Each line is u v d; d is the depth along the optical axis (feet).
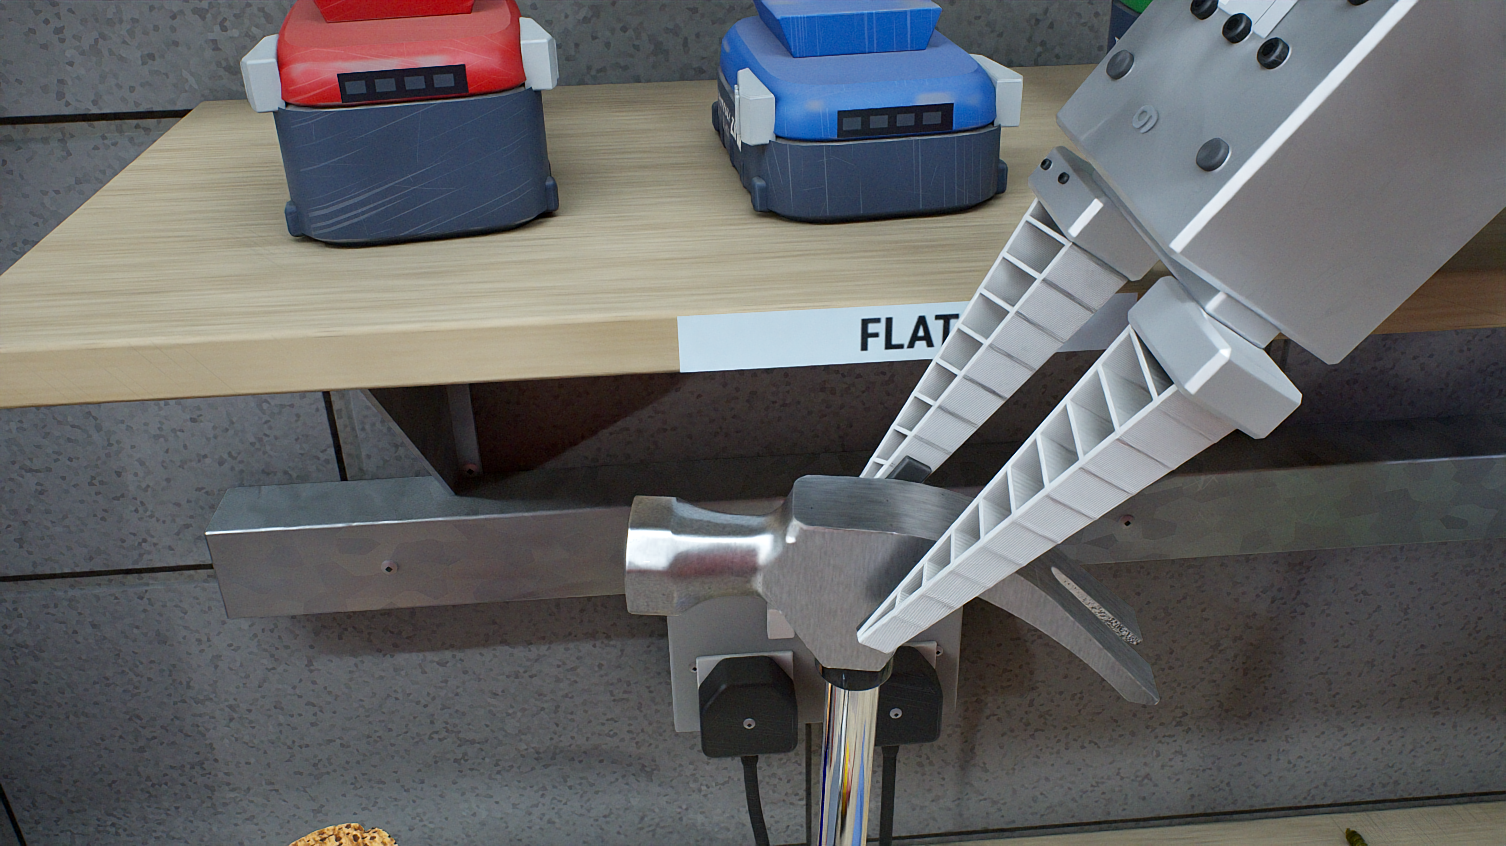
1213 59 0.790
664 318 1.069
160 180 1.412
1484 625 2.348
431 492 1.978
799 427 2.035
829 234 1.217
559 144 1.498
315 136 1.150
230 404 1.940
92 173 1.756
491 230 1.236
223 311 1.089
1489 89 0.724
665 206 1.298
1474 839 2.482
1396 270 0.794
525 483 1.995
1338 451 2.024
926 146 1.208
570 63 1.733
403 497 1.967
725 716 2.025
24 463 1.961
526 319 1.063
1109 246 0.927
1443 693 2.423
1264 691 2.385
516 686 2.244
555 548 1.954
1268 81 0.743
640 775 2.368
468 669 2.218
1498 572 2.290
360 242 1.210
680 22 1.718
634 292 1.105
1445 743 2.488
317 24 1.232
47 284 1.151
